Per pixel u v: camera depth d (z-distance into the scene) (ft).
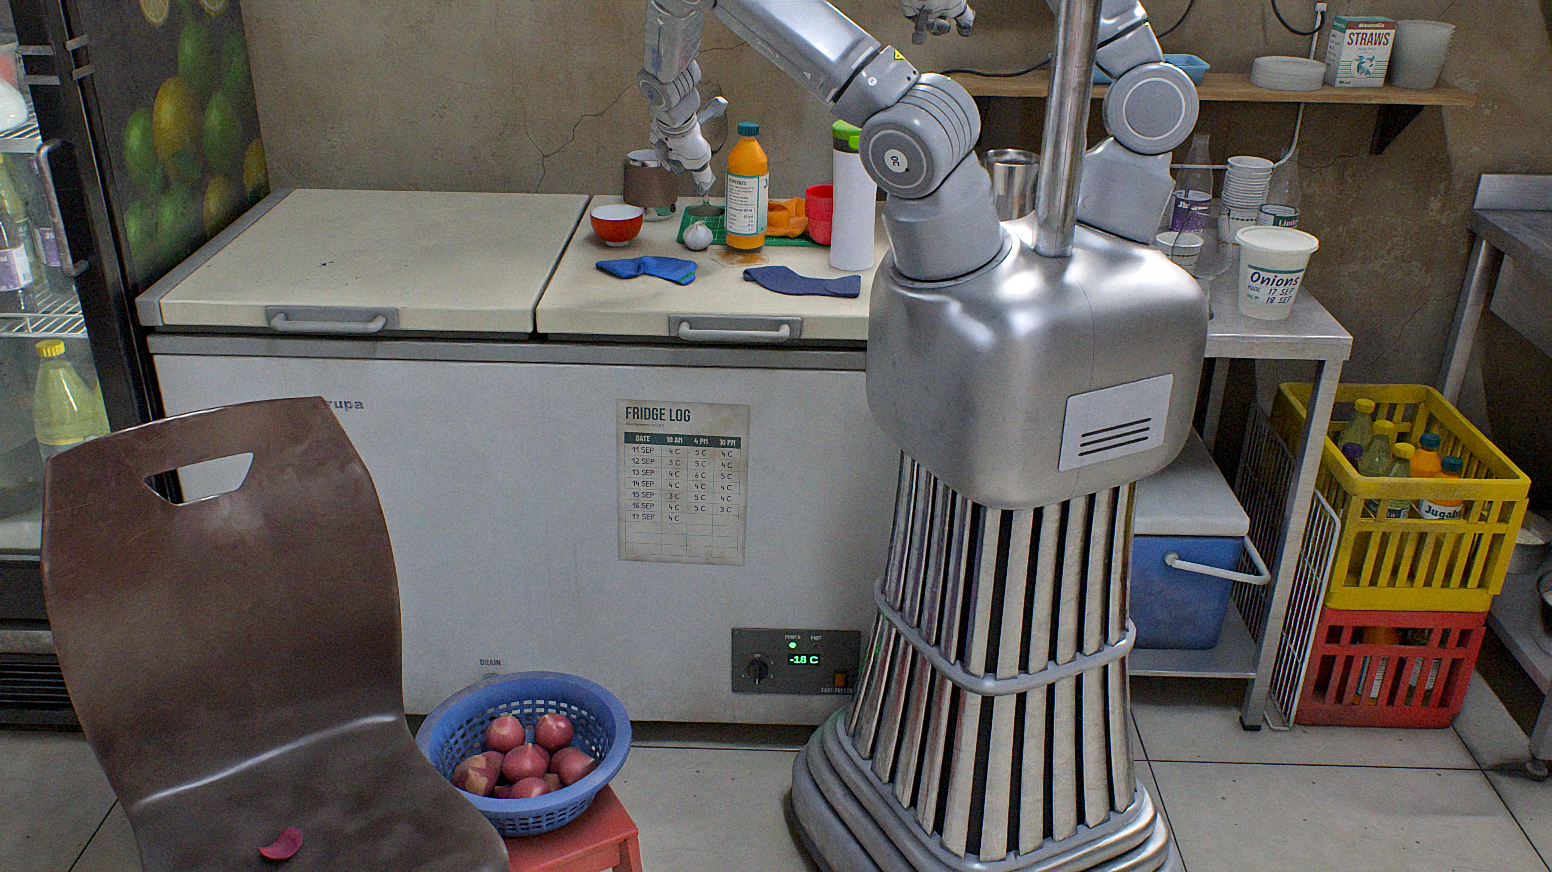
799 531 7.072
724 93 8.235
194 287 6.695
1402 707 8.038
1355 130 8.241
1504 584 8.441
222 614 5.481
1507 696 8.411
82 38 6.082
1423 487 7.327
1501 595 8.326
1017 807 6.076
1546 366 8.922
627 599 7.295
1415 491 7.339
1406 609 7.707
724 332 6.379
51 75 5.930
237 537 5.441
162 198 6.894
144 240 6.715
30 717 7.665
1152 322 5.155
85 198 6.187
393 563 5.719
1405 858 7.133
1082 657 5.922
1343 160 8.328
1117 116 5.419
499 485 6.990
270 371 6.723
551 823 6.175
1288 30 7.981
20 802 7.366
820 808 6.785
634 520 7.064
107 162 6.341
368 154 8.465
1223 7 7.931
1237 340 6.883
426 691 7.616
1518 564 8.493
